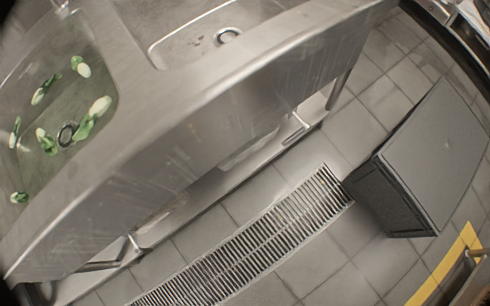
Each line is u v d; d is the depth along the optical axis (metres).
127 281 1.044
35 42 0.445
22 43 0.460
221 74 0.355
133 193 0.457
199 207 0.960
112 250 0.909
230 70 0.356
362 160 1.191
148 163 0.366
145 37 0.721
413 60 1.384
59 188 0.311
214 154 0.577
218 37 0.759
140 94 0.352
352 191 1.135
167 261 1.079
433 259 0.994
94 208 0.349
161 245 1.104
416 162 0.748
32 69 0.483
